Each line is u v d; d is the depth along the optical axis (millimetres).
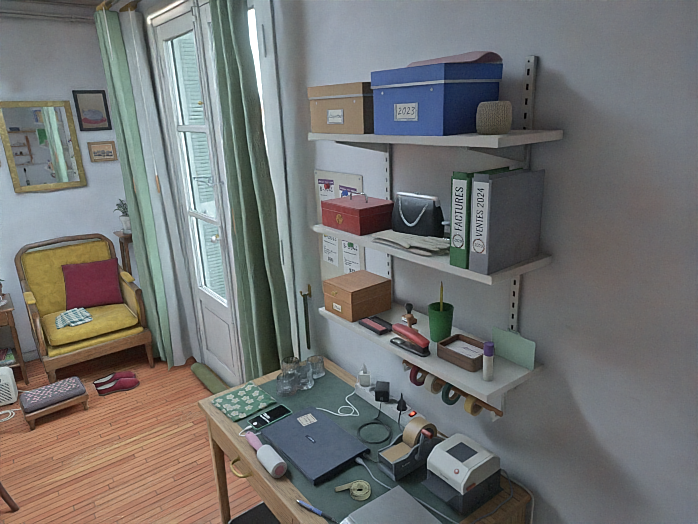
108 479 2615
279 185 2209
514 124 1228
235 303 2980
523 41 1166
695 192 955
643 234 1043
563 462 1323
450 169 1419
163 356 3723
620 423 1172
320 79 1826
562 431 1304
